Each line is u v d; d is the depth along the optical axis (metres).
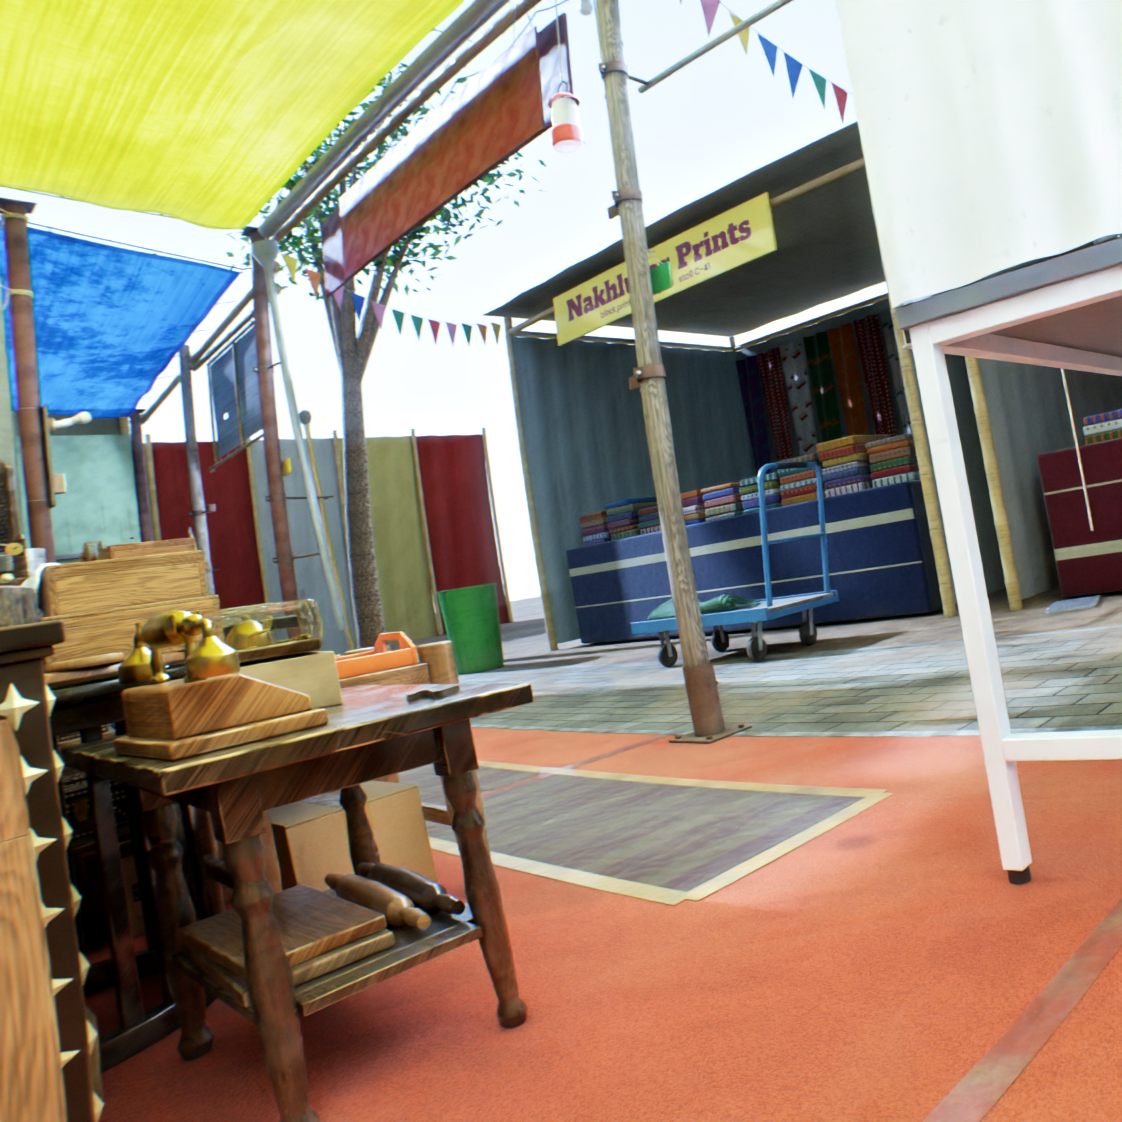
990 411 4.759
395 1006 1.052
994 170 1.163
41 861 0.669
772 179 5.498
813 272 7.182
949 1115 0.720
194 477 5.553
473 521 14.223
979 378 4.730
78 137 3.422
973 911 1.158
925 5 1.217
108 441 6.314
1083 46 1.087
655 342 2.730
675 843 1.650
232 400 5.307
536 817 1.959
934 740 2.180
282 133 3.790
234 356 5.213
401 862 1.432
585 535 7.060
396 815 1.445
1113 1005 0.857
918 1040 0.856
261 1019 0.768
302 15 3.015
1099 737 1.149
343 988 0.830
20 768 0.652
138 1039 1.000
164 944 0.966
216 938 0.907
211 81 3.271
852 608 5.434
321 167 3.989
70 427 6.373
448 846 1.787
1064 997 0.891
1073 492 4.609
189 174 3.903
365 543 7.345
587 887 1.457
